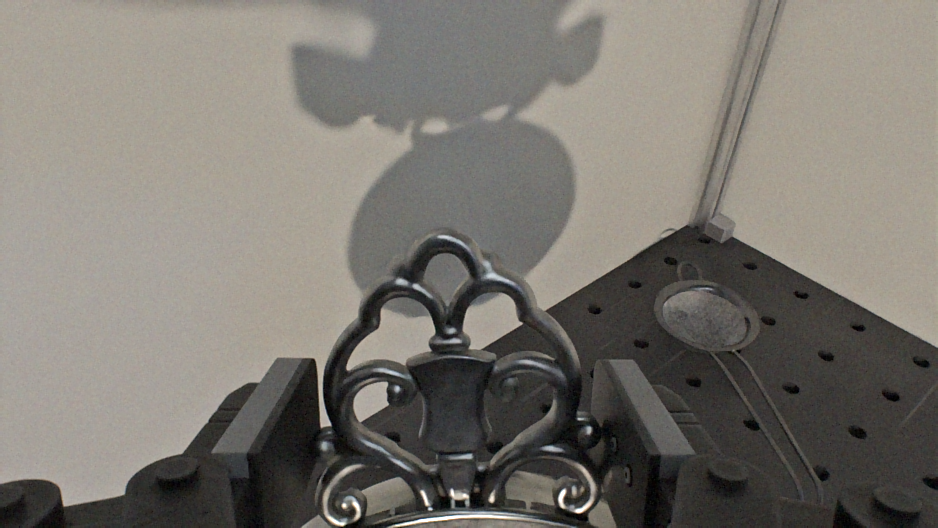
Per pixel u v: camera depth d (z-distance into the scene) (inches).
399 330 16.74
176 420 13.47
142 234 10.86
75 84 9.06
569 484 4.72
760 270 22.84
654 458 3.54
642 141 19.61
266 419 3.84
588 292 21.91
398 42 12.14
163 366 12.54
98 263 10.63
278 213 12.41
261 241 12.49
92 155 9.69
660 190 22.02
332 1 10.87
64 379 11.32
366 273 14.84
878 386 18.82
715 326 20.33
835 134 19.74
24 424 11.28
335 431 4.58
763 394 16.22
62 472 12.31
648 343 20.15
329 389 4.49
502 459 4.65
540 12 14.09
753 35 19.86
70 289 10.55
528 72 14.83
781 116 20.86
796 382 18.93
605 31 15.82
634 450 3.84
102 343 11.43
